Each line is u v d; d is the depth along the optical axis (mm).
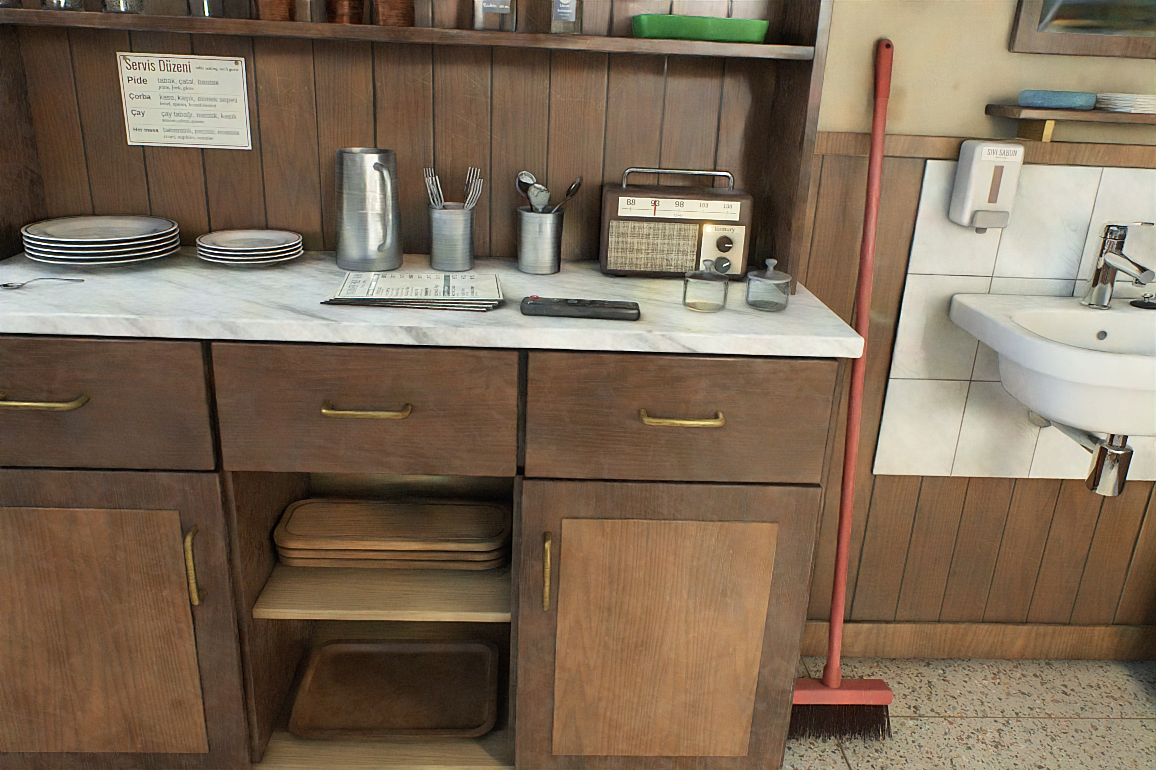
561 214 1498
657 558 1344
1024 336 1438
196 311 1221
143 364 1212
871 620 1971
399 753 1516
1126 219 1669
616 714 1442
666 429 1275
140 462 1262
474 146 1564
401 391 1240
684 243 1491
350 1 1387
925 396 1779
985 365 1761
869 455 1830
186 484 1276
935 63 1568
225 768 1454
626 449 1283
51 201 1569
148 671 1379
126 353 1206
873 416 1800
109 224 1533
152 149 1545
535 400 1252
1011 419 1804
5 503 1276
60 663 1368
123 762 1442
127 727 1414
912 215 1661
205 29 1285
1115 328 1626
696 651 1405
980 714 1829
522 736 1455
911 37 1552
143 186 1566
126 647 1362
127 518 1287
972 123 1607
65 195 1566
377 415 1211
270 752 1506
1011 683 1927
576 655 1399
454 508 1594
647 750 1470
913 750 1723
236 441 1256
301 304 1277
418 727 1571
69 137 1533
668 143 1575
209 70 1502
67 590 1324
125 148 1543
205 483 1277
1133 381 1354
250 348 1210
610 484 1302
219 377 1222
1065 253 1687
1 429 1236
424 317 1241
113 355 1206
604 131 1563
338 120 1540
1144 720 1834
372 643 1759
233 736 1433
